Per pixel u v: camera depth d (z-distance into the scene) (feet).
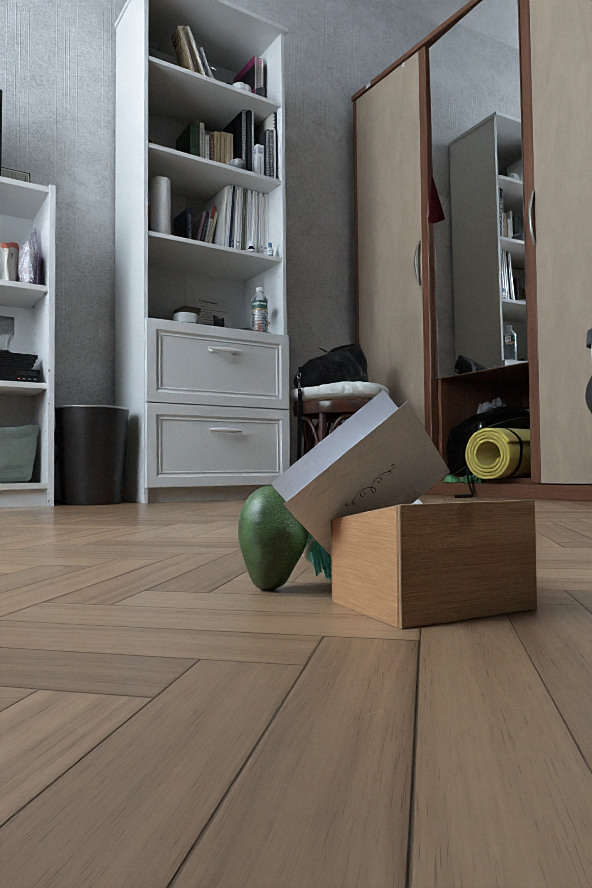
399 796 0.701
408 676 1.107
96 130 8.028
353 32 10.451
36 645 1.323
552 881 0.552
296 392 8.174
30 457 6.733
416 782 0.732
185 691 1.042
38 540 3.343
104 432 6.759
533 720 0.908
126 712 0.952
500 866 0.575
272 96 8.427
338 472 1.667
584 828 0.633
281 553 1.800
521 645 1.292
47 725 0.905
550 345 7.075
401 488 1.785
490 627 1.441
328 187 10.057
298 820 0.655
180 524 4.263
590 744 0.826
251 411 7.762
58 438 6.830
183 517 4.894
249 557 1.838
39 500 6.595
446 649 1.270
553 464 7.029
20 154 7.513
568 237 6.896
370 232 9.762
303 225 9.764
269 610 1.637
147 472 7.007
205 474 7.415
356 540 1.608
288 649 1.281
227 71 9.003
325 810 0.673
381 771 0.760
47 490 6.596
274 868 0.575
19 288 6.557
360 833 0.630
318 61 10.027
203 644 1.323
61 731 0.884
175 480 7.187
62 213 7.764
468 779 0.737
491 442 7.721
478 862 0.581
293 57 9.761
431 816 0.659
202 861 0.587
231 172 7.866
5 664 1.194
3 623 1.517
